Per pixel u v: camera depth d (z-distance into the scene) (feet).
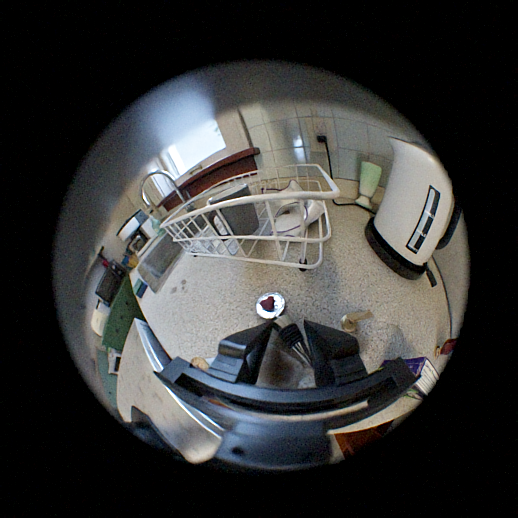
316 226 0.758
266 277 0.609
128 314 2.079
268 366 0.345
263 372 0.333
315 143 0.578
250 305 0.535
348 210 0.802
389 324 0.261
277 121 0.530
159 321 0.598
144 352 0.334
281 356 0.362
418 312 0.182
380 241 0.442
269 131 0.656
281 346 0.388
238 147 0.866
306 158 0.824
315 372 0.207
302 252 0.429
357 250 0.542
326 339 0.189
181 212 2.146
